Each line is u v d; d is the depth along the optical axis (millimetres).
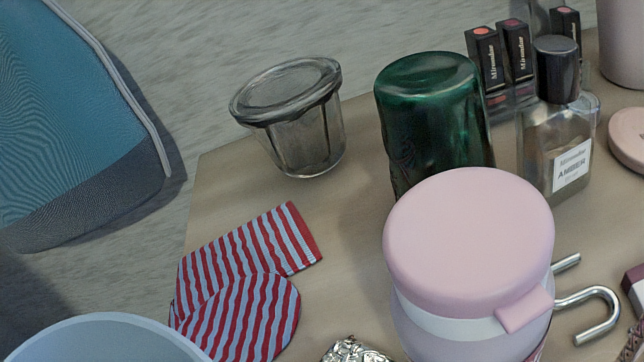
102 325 90
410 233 121
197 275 290
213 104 405
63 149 296
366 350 197
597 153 250
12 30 238
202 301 269
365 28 377
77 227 349
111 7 323
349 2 359
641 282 161
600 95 293
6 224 322
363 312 228
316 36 376
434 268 109
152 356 96
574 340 166
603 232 204
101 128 306
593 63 331
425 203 127
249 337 236
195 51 367
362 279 246
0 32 234
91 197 333
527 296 98
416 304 112
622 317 163
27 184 304
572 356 162
